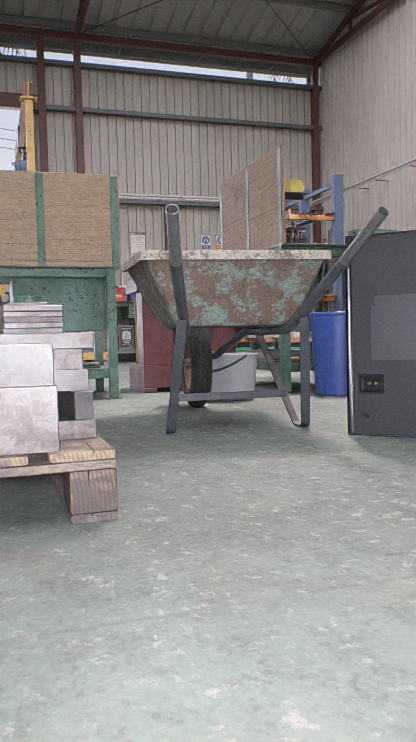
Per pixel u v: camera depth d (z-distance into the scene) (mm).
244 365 3414
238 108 10205
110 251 3707
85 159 9528
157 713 617
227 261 2297
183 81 9920
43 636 783
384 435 2189
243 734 582
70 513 1266
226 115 10150
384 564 994
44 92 9217
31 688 667
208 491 1485
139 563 1026
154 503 1392
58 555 1074
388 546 1076
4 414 1230
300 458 1845
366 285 2198
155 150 9835
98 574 983
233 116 10188
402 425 2170
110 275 3716
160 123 9840
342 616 817
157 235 9900
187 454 1952
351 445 2032
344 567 986
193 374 3043
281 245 3790
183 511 1322
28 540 1159
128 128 9699
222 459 1860
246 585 925
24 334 1360
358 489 1467
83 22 9306
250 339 7228
